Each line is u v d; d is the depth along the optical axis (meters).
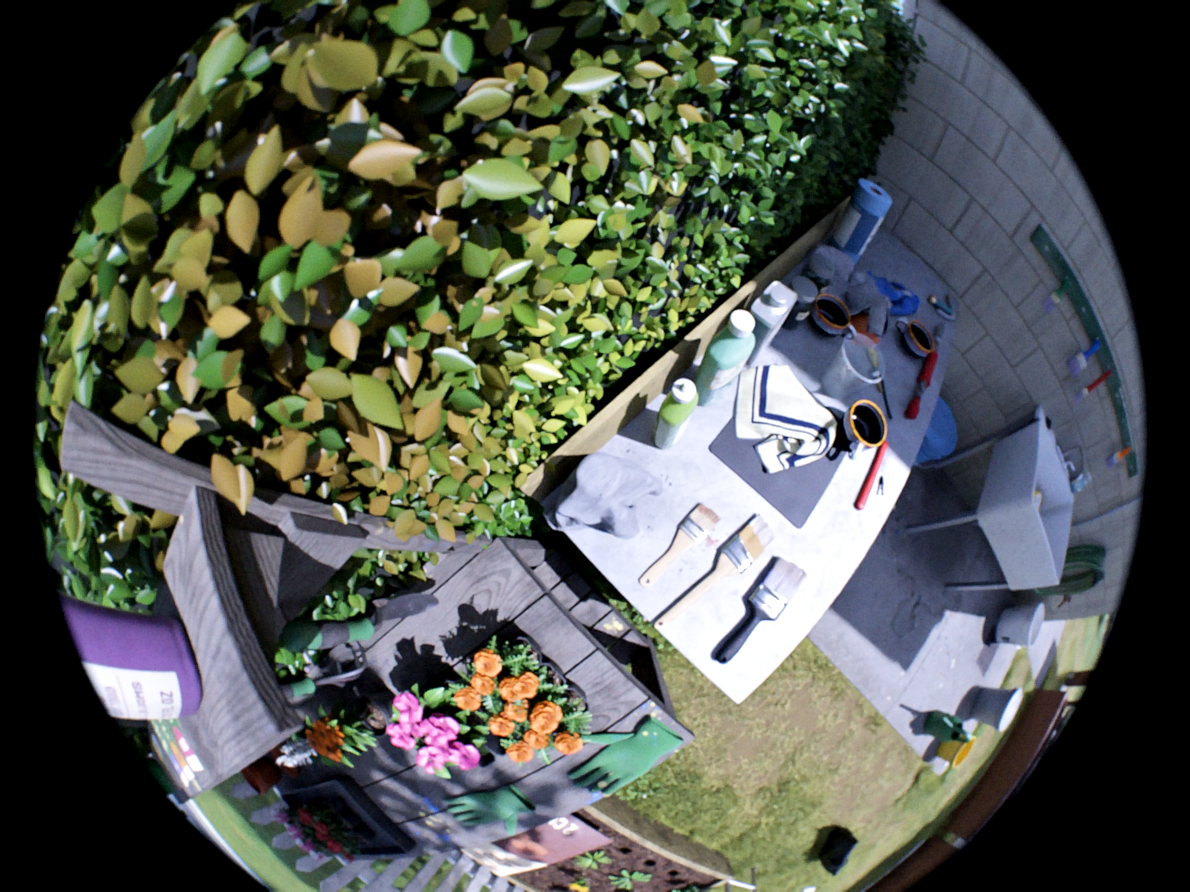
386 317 0.202
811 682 1.090
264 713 0.066
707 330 0.632
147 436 0.081
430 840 0.360
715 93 0.239
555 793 0.436
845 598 1.195
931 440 1.019
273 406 0.152
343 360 0.214
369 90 0.086
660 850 0.679
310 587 0.241
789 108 0.300
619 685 0.517
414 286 0.169
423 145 0.143
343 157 0.095
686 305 0.656
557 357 0.423
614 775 0.439
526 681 0.404
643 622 1.261
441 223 0.152
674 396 0.507
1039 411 0.522
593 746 0.475
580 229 0.253
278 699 0.079
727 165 0.355
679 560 0.612
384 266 0.160
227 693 0.067
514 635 0.564
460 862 0.626
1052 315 0.323
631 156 0.241
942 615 1.031
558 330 0.364
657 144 0.284
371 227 0.143
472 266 0.195
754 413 0.666
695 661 0.543
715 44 0.175
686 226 0.458
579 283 0.326
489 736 0.467
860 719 0.944
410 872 0.628
